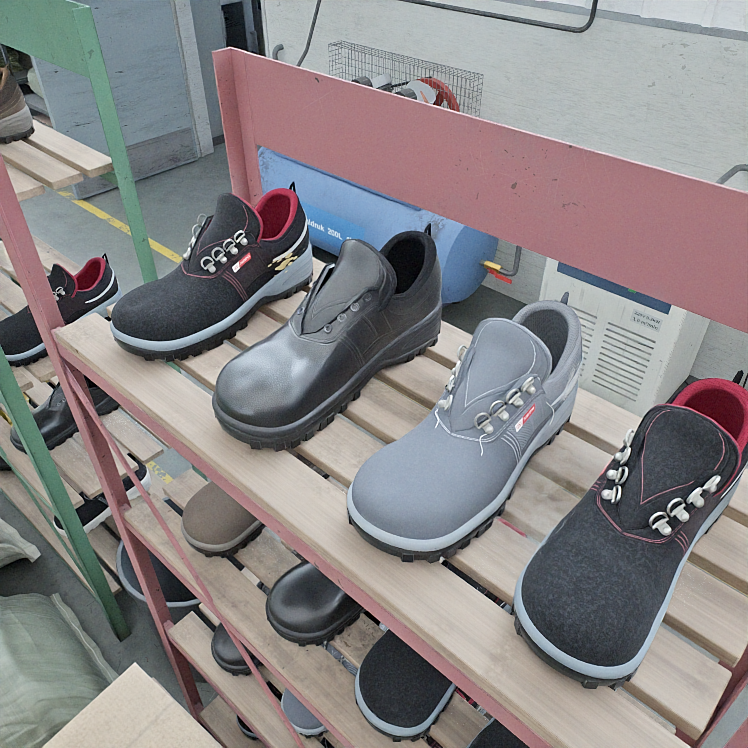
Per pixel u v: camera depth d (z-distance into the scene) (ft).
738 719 5.510
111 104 3.841
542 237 2.284
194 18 13.445
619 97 7.779
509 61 8.491
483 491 1.883
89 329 2.773
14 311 4.960
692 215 1.906
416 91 8.147
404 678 2.594
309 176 9.622
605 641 1.515
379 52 9.807
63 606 6.136
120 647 5.989
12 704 4.652
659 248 2.019
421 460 1.875
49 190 13.304
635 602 1.565
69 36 3.806
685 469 1.672
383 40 9.657
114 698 3.982
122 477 5.311
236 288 2.654
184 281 2.597
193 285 2.583
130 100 12.761
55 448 5.516
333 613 2.882
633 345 7.433
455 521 1.823
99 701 3.969
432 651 1.763
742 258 1.870
